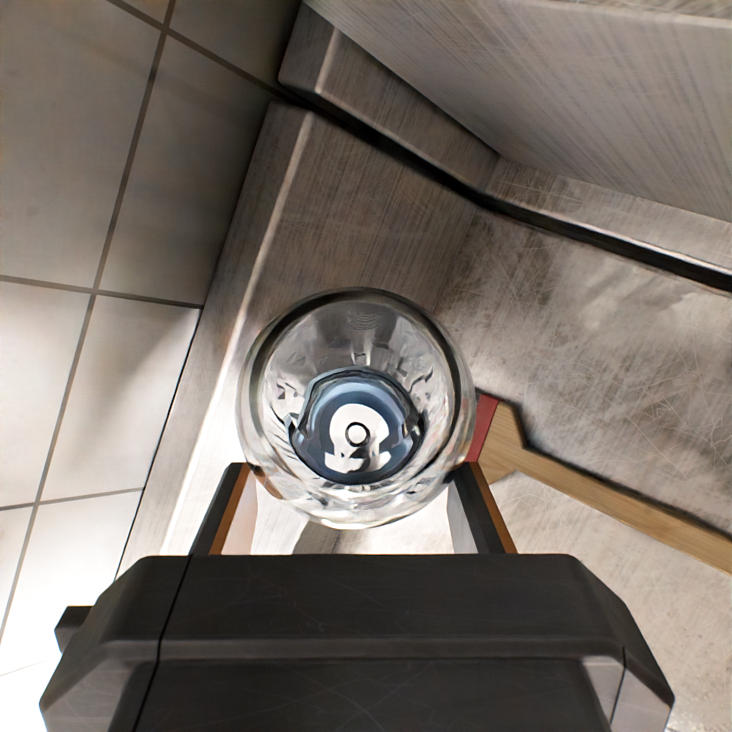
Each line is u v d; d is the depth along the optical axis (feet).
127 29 0.670
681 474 0.948
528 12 0.471
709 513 0.924
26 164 0.656
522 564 0.402
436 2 0.525
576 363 1.051
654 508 0.944
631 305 0.999
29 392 0.775
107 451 0.907
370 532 1.309
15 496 0.828
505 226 1.138
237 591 0.376
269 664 0.338
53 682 0.359
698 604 0.929
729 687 0.902
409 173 0.976
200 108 0.772
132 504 0.993
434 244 1.119
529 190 1.112
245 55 0.785
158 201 0.787
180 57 0.726
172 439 0.940
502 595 0.377
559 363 1.069
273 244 0.833
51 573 0.934
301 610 0.363
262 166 0.832
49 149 0.666
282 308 0.902
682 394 0.950
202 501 0.966
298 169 0.806
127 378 0.875
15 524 0.848
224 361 0.872
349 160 0.867
